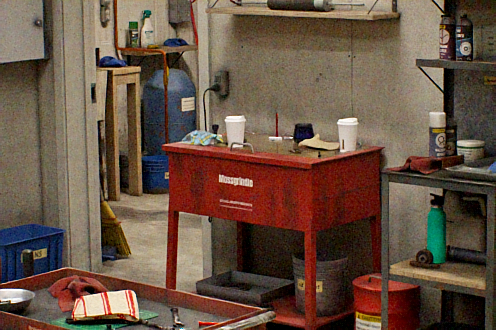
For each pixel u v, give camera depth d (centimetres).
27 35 707.9
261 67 637.5
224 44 649.8
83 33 727.2
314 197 566.0
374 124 601.8
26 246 700.4
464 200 565.9
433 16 575.4
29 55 710.2
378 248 603.1
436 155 556.3
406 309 571.7
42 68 732.2
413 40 583.2
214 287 622.2
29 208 740.2
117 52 1016.6
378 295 569.7
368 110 602.8
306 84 622.4
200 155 599.4
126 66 955.6
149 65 1042.8
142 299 385.3
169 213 616.0
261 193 580.5
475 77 564.7
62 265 740.3
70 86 724.9
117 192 949.8
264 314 347.8
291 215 571.8
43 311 374.0
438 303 592.9
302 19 618.9
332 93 613.9
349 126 586.2
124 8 1017.5
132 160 964.7
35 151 739.6
